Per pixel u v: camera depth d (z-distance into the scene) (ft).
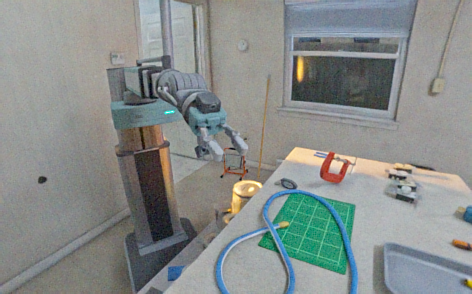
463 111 5.732
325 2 6.663
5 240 4.187
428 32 5.577
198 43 8.867
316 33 7.155
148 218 4.351
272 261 1.712
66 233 5.219
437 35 5.505
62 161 4.937
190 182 8.806
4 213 4.109
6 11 3.698
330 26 6.847
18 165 4.189
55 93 4.576
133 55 6.146
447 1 5.216
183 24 8.801
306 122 8.221
